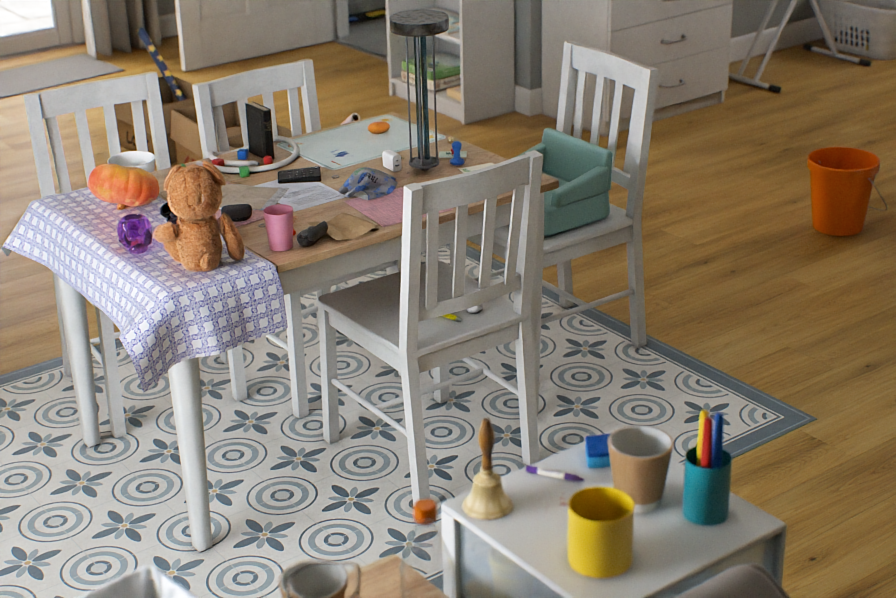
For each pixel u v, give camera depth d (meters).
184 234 3.598
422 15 4.081
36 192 6.294
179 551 3.887
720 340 4.897
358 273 4.487
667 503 2.439
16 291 5.391
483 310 4.092
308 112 4.724
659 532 2.365
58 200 4.096
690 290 5.250
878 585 3.681
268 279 3.652
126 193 3.946
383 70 7.777
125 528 3.991
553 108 6.985
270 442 4.377
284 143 4.487
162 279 3.596
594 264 5.474
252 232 3.869
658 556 2.307
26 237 4.059
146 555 3.875
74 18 8.321
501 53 6.948
